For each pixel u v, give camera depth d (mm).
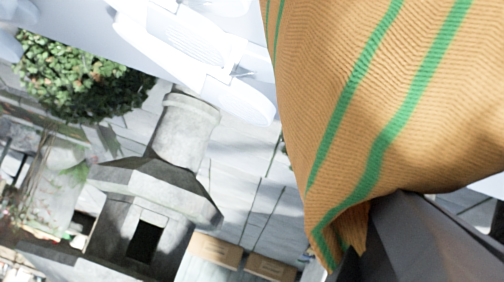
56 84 2739
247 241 7241
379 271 96
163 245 2247
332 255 102
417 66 96
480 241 91
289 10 121
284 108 117
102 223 2300
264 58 376
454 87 93
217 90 378
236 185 5045
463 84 93
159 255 2240
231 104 387
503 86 90
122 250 2217
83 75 2707
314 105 108
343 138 101
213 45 314
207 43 316
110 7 398
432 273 60
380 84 99
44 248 2165
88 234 9916
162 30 328
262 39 369
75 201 6500
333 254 102
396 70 98
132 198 2256
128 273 2079
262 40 370
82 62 2682
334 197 99
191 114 2365
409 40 98
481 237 93
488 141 91
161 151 2334
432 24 96
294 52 116
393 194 99
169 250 2256
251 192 5089
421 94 95
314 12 114
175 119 2361
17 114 5181
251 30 364
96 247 2271
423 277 62
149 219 2249
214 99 393
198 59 337
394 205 94
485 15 92
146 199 2238
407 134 95
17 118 5256
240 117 398
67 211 6427
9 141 6337
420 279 63
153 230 2453
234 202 5629
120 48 454
